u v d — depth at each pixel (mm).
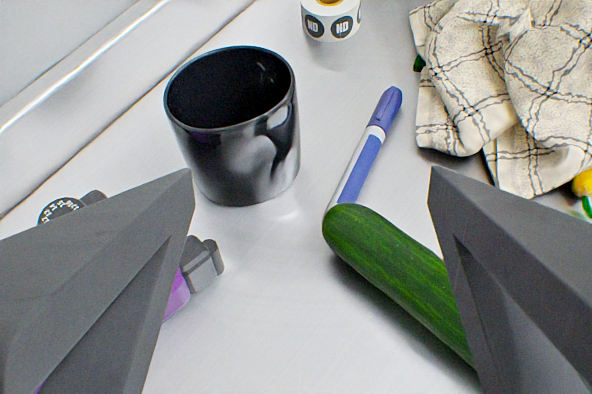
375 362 393
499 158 457
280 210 461
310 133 500
